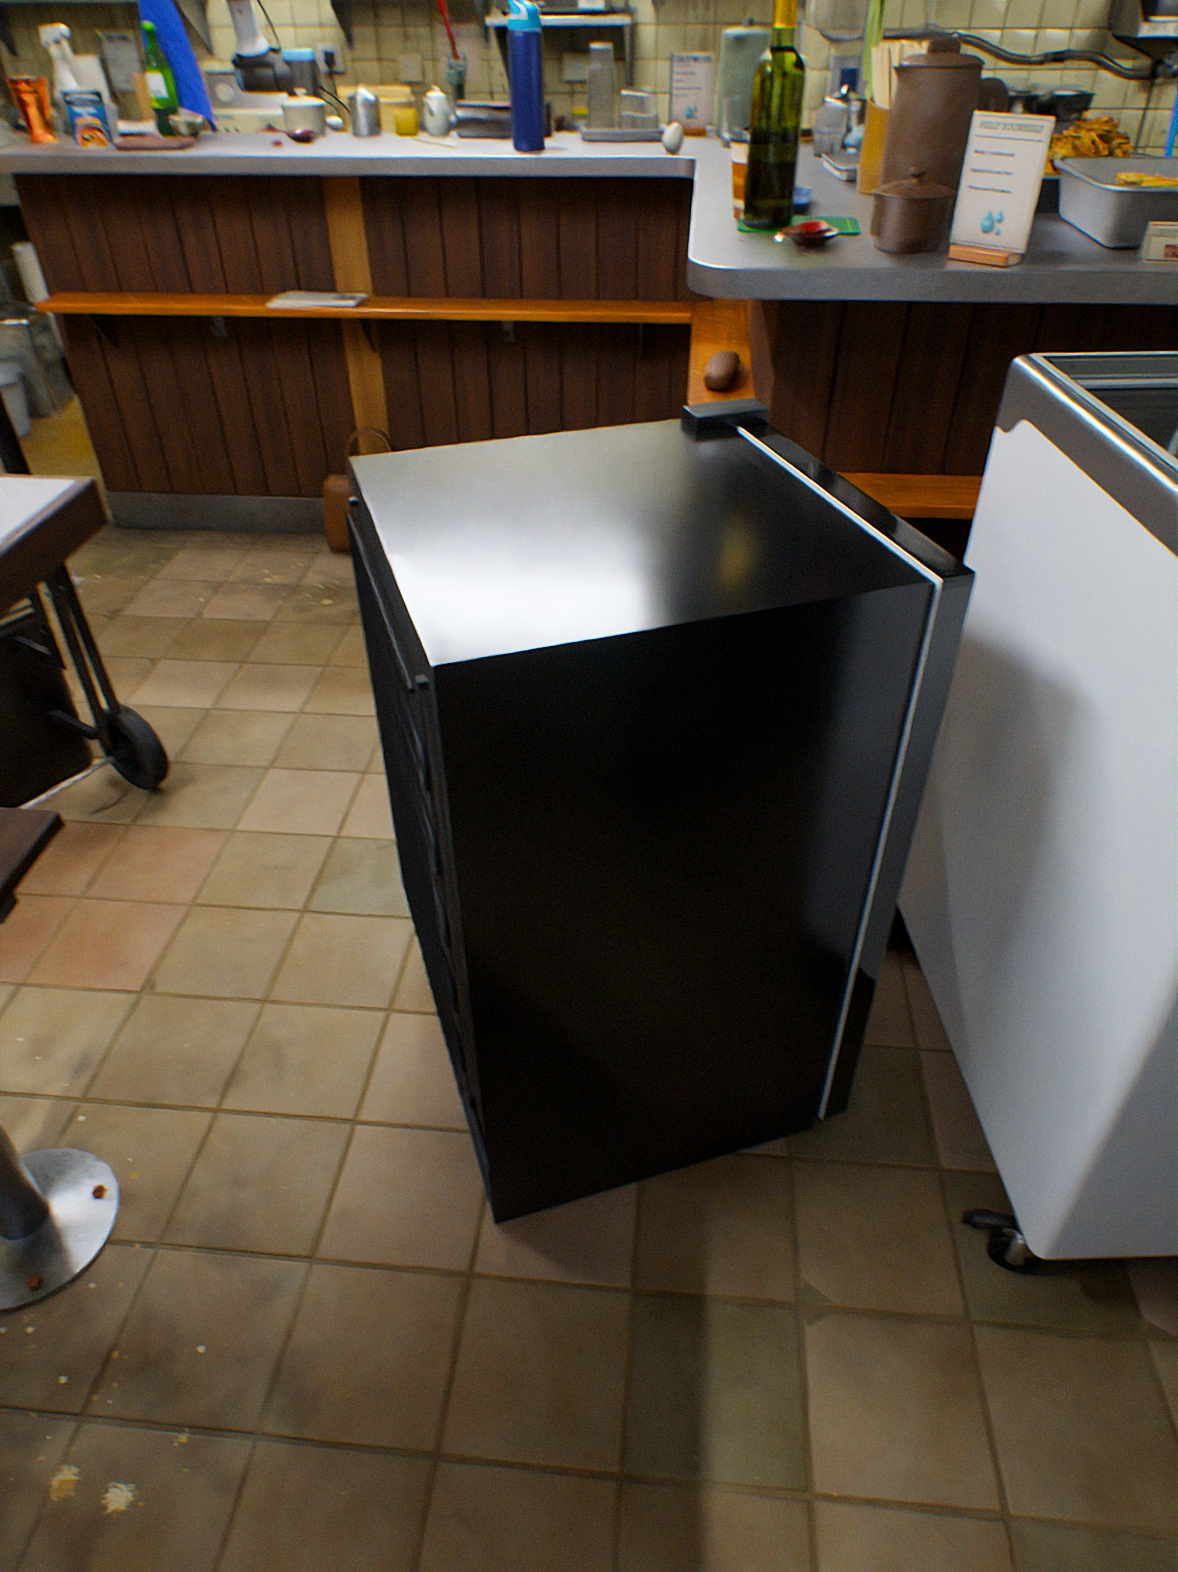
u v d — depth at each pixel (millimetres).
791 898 1126
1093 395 1151
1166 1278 1271
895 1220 1332
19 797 1996
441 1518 1077
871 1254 1297
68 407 3935
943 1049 1547
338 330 2657
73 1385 1182
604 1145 1295
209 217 2524
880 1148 1415
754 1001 1215
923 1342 1213
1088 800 1029
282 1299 1257
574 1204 1353
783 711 963
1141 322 1478
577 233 2468
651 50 3671
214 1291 1266
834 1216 1337
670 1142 1339
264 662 2445
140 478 2958
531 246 2495
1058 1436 1134
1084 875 1041
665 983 1144
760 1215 1339
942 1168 1392
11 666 1893
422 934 1302
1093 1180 1081
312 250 2547
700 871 1056
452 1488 1098
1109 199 1396
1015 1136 1217
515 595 911
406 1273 1282
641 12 3609
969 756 1330
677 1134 1333
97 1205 1347
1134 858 948
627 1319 1237
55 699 1990
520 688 858
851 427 1606
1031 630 1146
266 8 3705
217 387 2776
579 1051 1168
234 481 2943
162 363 2752
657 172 2260
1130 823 954
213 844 1926
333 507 2806
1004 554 1212
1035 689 1140
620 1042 1182
